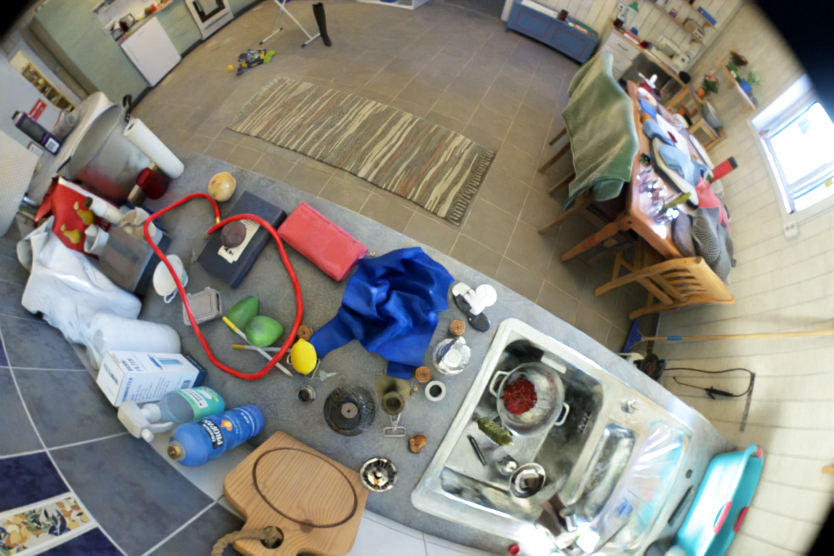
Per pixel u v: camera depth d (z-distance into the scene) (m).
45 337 0.300
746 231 0.753
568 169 1.719
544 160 1.725
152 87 1.966
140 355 0.419
